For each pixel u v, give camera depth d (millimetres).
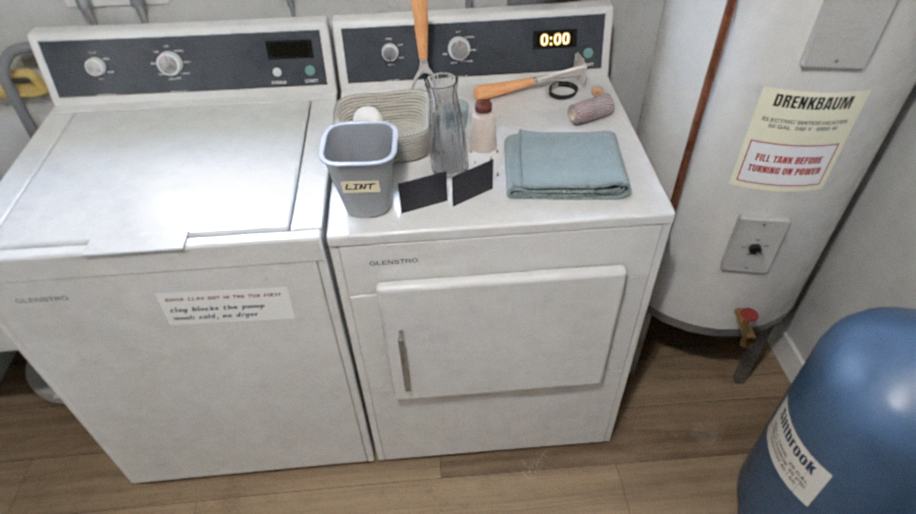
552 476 1814
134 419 1578
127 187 1321
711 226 1508
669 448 1869
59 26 1578
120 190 1315
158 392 1508
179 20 1587
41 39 1485
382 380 1550
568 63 1596
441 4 1609
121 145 1432
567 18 1540
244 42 1515
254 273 1258
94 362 1411
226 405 1570
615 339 1508
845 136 1297
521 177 1275
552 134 1380
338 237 1207
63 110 1547
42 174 1358
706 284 1629
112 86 1546
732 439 1887
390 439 1749
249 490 1805
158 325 1343
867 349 1206
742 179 1393
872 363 1185
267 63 1543
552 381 1552
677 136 1443
